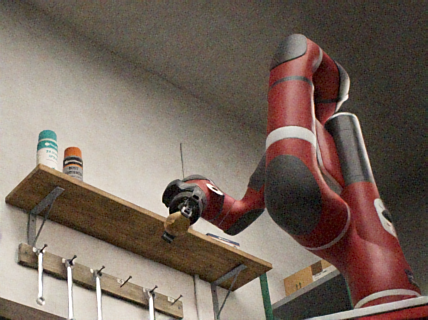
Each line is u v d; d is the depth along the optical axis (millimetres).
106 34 3005
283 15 2942
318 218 1605
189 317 2593
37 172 2209
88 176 2623
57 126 2649
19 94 2607
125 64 3090
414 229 3771
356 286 1591
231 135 3330
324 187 1610
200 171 3052
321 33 3019
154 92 3121
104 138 2777
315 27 2993
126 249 2554
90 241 2476
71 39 2945
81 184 2269
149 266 2593
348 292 2563
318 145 1723
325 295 2748
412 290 1538
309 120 1666
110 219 2409
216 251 2573
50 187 2268
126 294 2431
